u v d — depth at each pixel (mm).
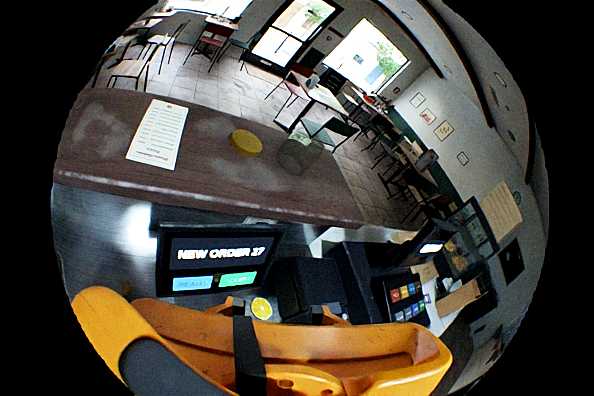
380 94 5848
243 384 68
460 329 3207
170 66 2551
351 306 692
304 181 616
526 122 1411
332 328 135
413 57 4840
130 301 371
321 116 4582
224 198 424
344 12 3579
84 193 319
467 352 2947
